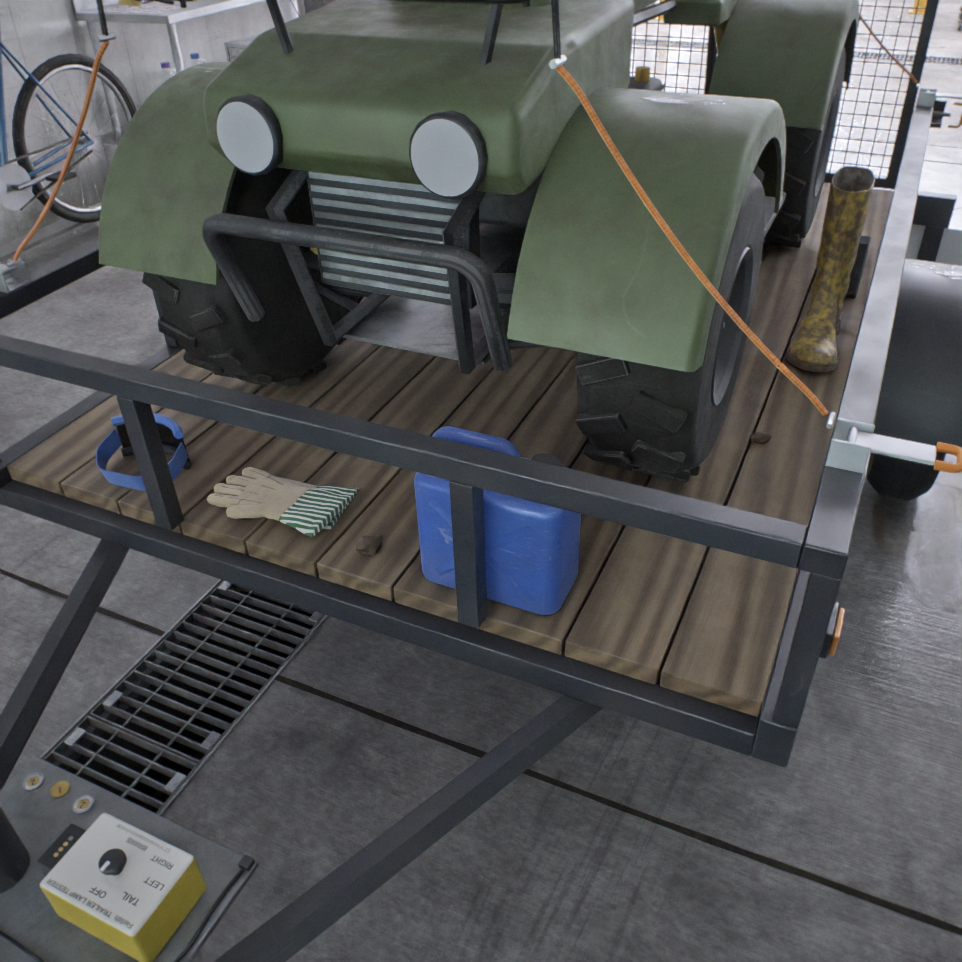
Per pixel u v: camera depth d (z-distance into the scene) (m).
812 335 1.956
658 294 1.197
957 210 4.028
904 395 1.934
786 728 1.177
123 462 1.734
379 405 1.879
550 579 1.302
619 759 1.684
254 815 1.612
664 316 1.197
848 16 2.091
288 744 1.739
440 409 1.858
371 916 1.451
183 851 1.056
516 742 1.276
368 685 1.855
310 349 1.917
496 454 1.169
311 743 1.739
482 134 1.184
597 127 1.038
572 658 1.328
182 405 1.345
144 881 1.024
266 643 1.977
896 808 1.578
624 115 1.309
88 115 4.160
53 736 1.769
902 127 2.817
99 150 4.267
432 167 1.219
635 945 1.397
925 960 1.360
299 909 1.083
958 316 1.928
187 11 3.845
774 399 1.851
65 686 1.875
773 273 2.376
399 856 1.149
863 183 1.927
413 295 1.491
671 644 1.335
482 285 1.232
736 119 1.262
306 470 1.692
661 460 1.431
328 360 2.049
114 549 1.665
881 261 1.650
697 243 1.181
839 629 1.349
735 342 1.631
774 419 1.788
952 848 1.511
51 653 1.444
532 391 1.907
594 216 1.236
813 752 1.681
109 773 1.917
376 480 1.659
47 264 1.766
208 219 1.370
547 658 1.335
